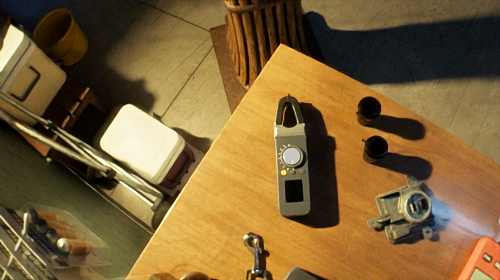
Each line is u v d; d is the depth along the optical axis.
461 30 1.705
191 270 0.651
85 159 0.901
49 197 0.944
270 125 0.717
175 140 1.384
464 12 1.737
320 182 0.673
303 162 0.650
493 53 1.644
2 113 0.600
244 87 1.491
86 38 1.930
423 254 0.607
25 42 1.141
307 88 0.731
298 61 0.752
